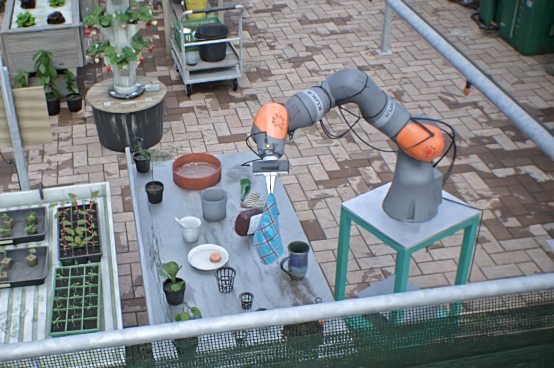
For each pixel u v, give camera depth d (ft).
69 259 11.036
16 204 12.555
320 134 18.886
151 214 11.350
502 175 16.928
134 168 12.478
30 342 2.712
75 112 20.513
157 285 9.971
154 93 18.362
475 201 16.143
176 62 21.479
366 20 25.110
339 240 11.682
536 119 5.097
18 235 11.811
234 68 20.948
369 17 25.296
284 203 11.427
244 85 21.405
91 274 10.690
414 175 10.624
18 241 11.589
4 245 11.622
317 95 9.578
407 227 10.761
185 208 11.440
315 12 25.917
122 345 2.738
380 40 23.626
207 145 18.677
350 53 22.908
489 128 18.733
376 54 22.761
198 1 22.793
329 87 9.940
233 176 12.129
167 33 22.986
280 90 21.034
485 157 17.601
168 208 11.461
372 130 18.907
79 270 10.777
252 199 11.486
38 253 11.311
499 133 18.490
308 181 17.097
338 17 25.452
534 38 21.858
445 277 14.152
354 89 9.710
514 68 21.496
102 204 12.435
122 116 17.861
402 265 10.577
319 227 15.634
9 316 10.296
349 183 16.973
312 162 17.771
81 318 9.903
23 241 11.604
